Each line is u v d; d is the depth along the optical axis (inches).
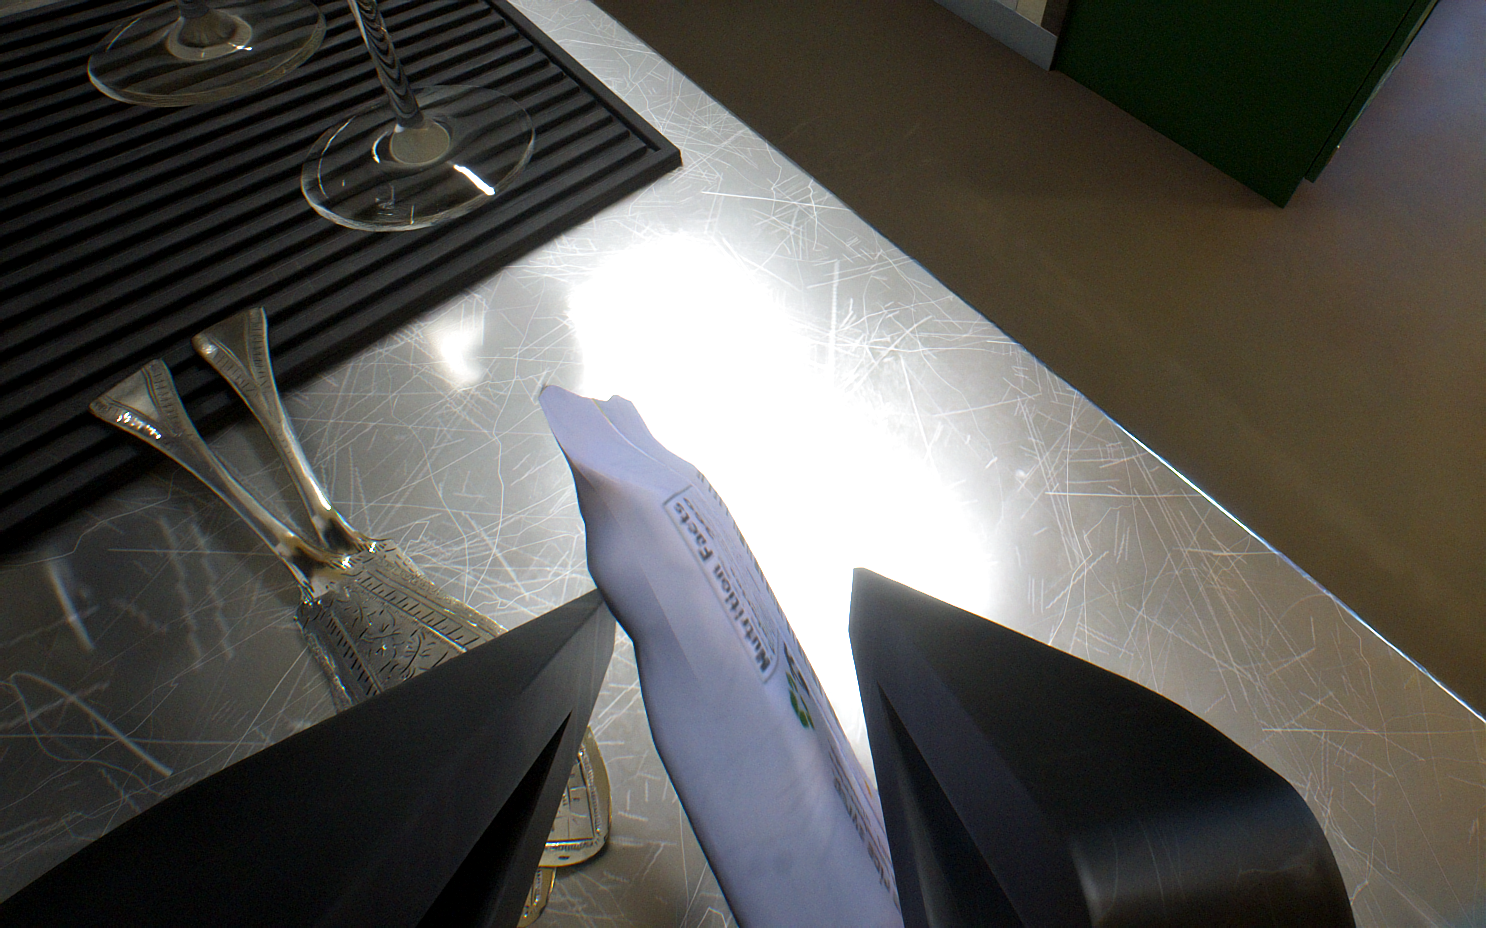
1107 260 58.13
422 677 3.26
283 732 7.53
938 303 12.02
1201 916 2.17
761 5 73.97
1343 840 8.10
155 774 7.21
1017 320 53.31
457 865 2.72
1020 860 2.52
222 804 2.37
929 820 3.60
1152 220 61.62
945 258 56.14
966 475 10.21
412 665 7.83
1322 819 8.20
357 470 9.23
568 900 7.02
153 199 11.03
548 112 13.23
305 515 8.83
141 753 7.29
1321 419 51.26
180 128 12.10
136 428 8.72
